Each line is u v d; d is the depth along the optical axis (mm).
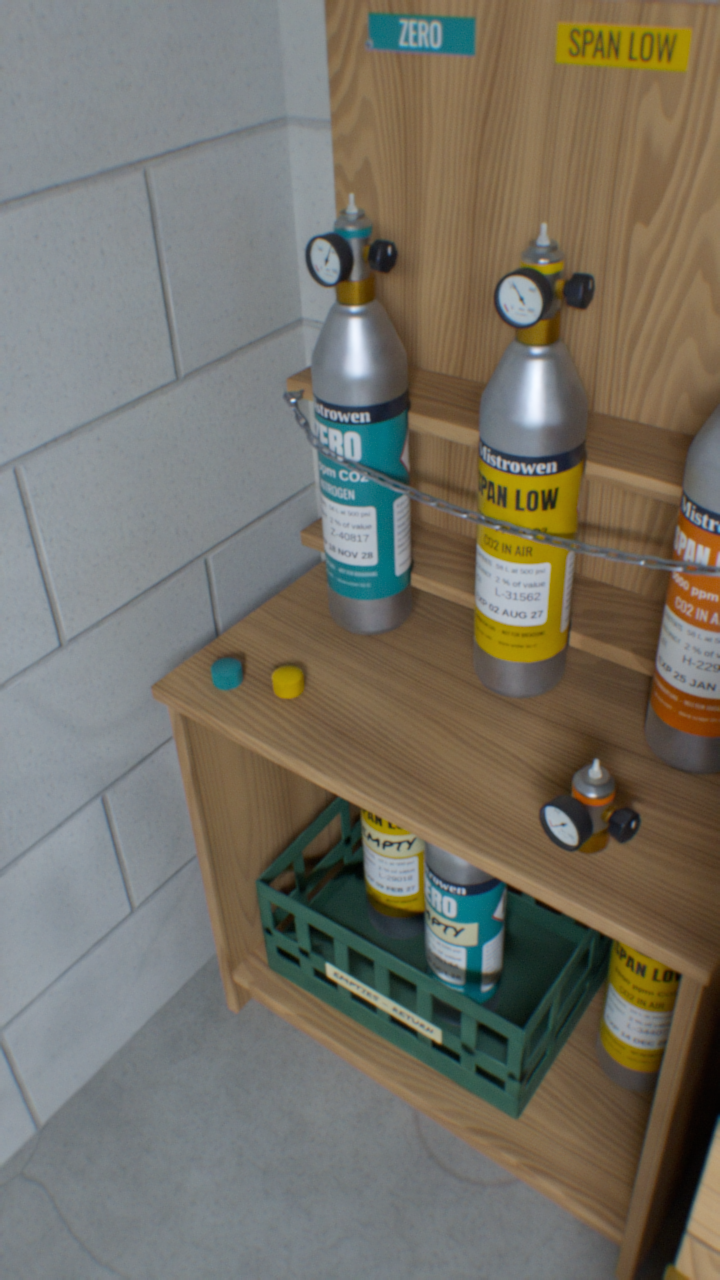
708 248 847
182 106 947
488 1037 1263
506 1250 1160
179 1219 1203
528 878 859
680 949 798
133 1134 1285
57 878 1164
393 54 928
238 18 964
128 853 1250
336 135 1006
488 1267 1148
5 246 854
